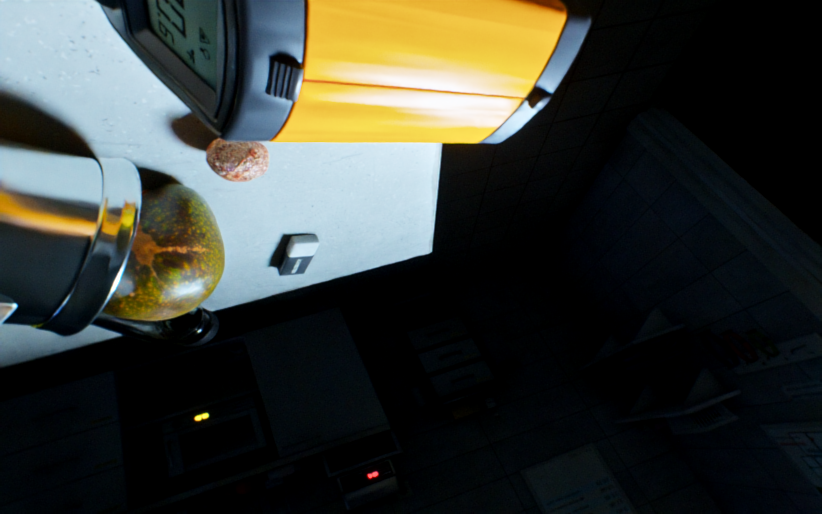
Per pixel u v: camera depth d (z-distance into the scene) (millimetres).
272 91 73
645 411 2326
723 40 1516
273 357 2226
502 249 2676
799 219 2463
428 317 2861
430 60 79
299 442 1987
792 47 1699
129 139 234
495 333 2402
